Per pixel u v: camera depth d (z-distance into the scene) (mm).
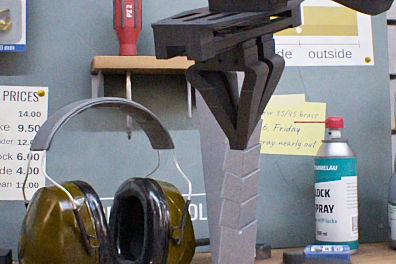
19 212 822
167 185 695
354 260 786
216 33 479
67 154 837
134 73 849
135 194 686
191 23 424
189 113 835
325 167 834
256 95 485
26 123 827
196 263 792
